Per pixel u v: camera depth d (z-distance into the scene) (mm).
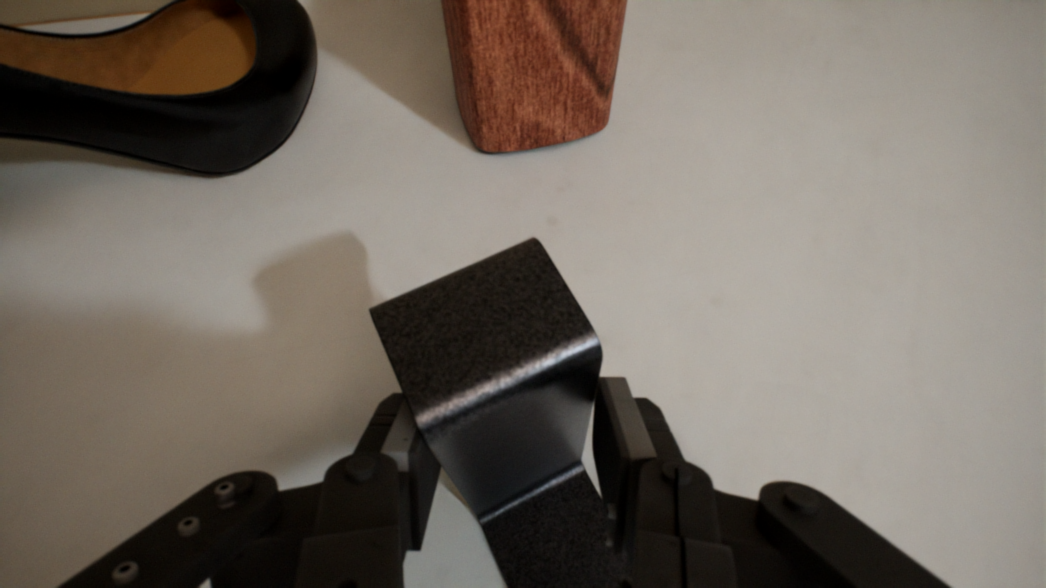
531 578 173
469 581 175
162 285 230
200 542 76
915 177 249
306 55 253
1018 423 195
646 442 104
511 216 243
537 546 178
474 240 238
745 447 193
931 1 308
